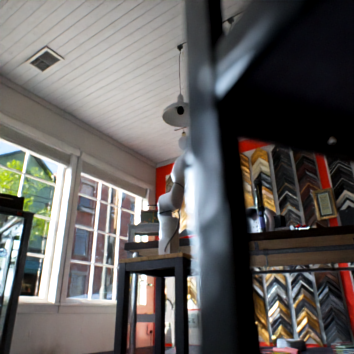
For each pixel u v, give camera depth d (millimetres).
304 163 3722
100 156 4173
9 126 3222
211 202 223
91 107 3773
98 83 3382
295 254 2032
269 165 3999
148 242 1801
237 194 282
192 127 276
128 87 3444
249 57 210
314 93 299
